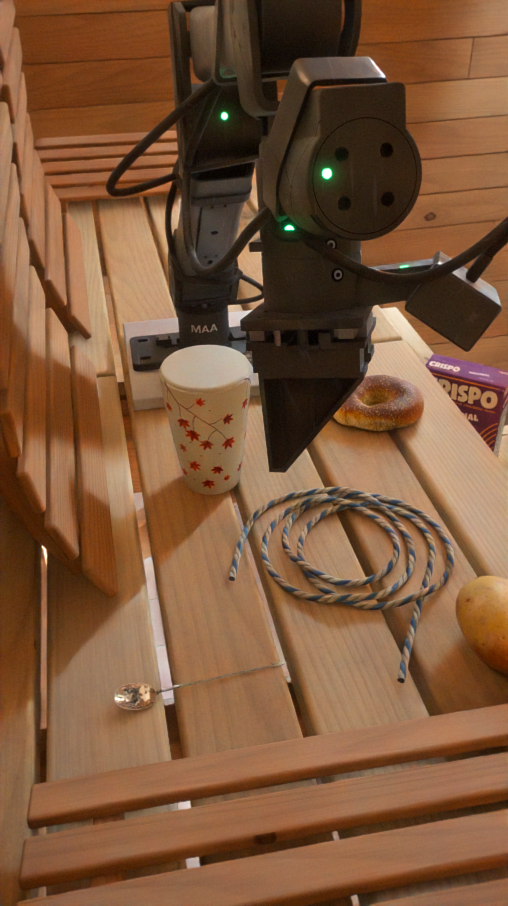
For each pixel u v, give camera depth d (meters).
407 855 0.456
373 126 0.381
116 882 0.452
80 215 1.492
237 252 0.498
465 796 0.495
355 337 0.478
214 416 0.742
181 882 0.449
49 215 1.193
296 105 0.389
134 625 0.675
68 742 0.586
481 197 2.091
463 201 2.087
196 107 0.658
